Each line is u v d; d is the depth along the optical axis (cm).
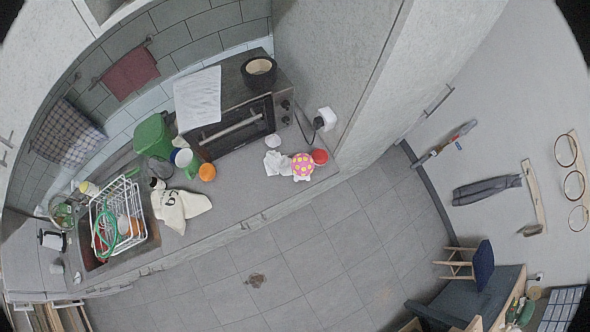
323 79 48.7
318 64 46.6
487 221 87.5
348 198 152.4
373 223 145.2
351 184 156.4
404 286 125.3
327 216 147.5
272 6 48.0
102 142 54.8
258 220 94.7
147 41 36.7
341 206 150.2
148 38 35.8
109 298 107.1
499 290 52.4
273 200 63.9
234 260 134.9
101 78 31.4
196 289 124.6
